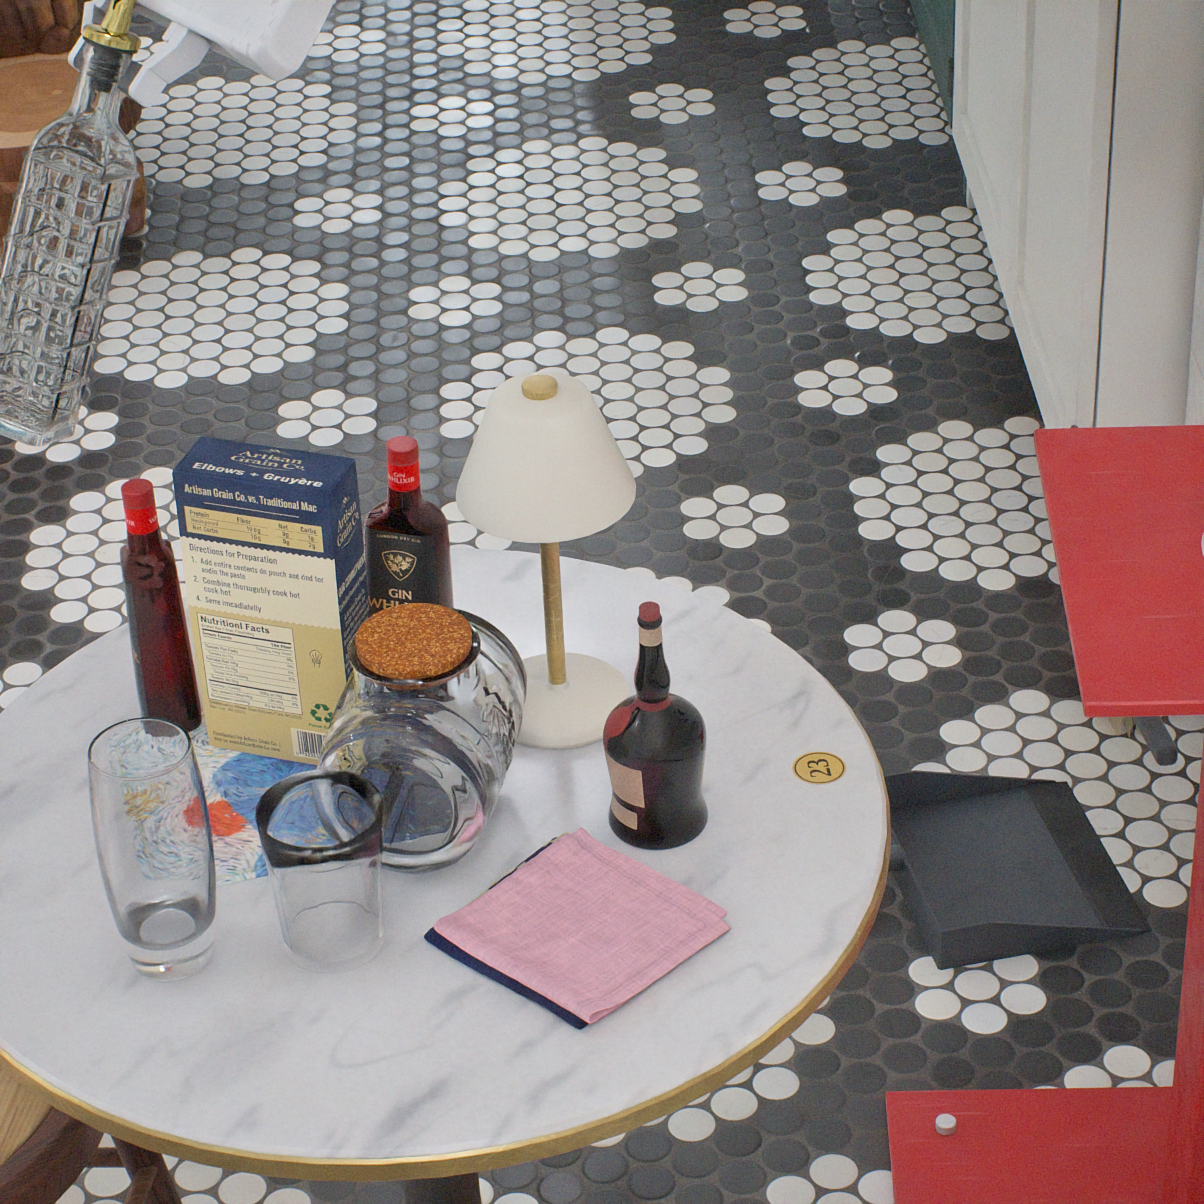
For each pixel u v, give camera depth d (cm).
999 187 379.3
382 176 431.5
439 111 447.9
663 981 178.6
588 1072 172.6
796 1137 273.2
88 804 194.5
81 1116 173.4
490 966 179.1
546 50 463.7
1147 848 304.1
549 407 185.9
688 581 345.7
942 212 415.8
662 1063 173.0
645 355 387.6
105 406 382.7
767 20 469.4
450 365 387.5
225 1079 173.4
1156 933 293.6
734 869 186.7
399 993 178.7
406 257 411.6
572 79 455.0
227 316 400.3
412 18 475.4
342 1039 175.7
